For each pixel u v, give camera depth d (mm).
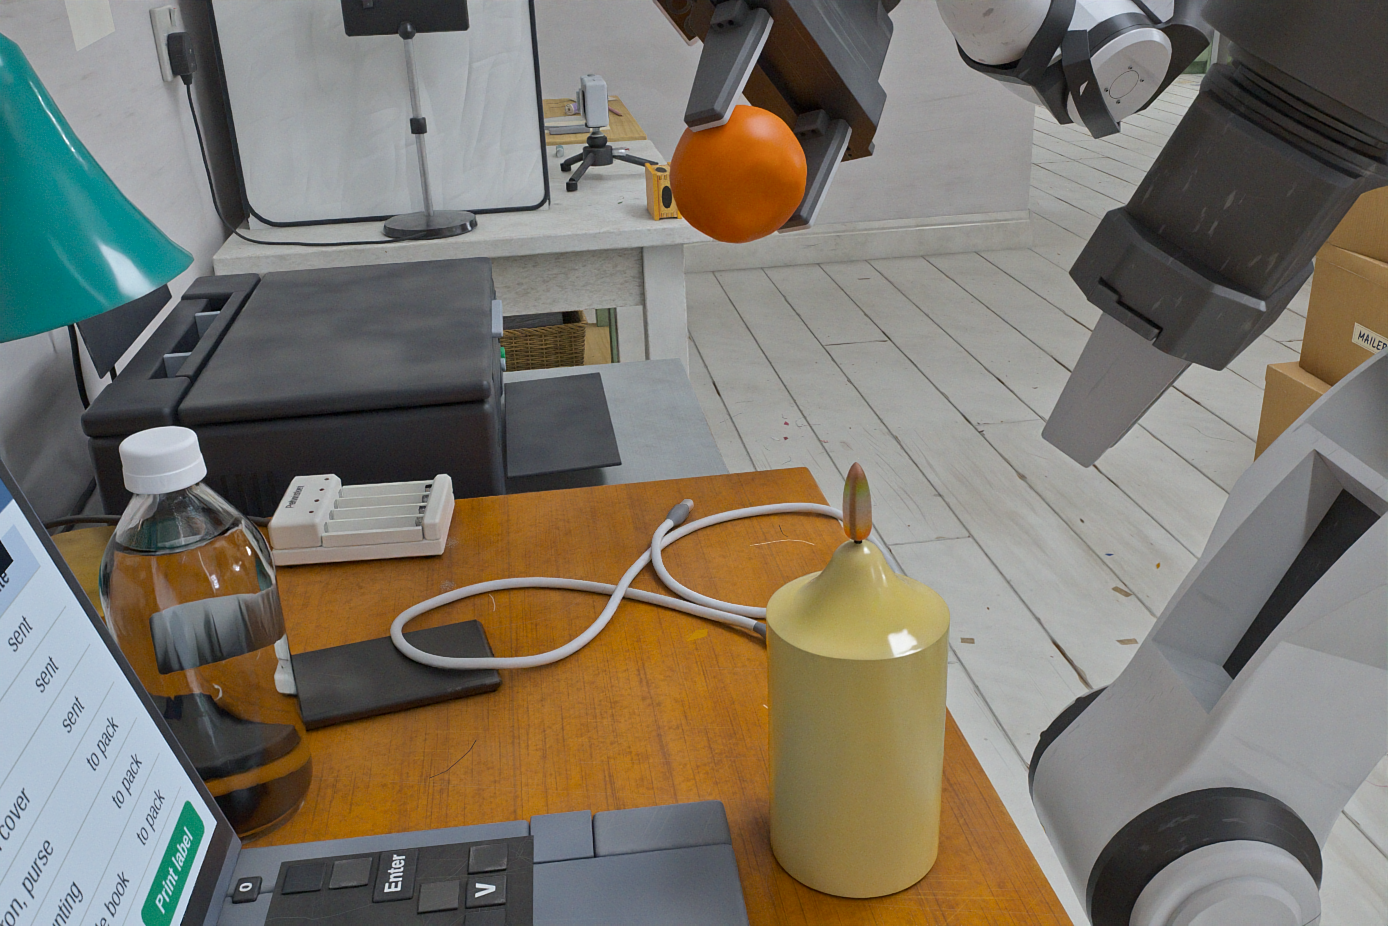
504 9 1711
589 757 625
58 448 1111
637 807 589
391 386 919
